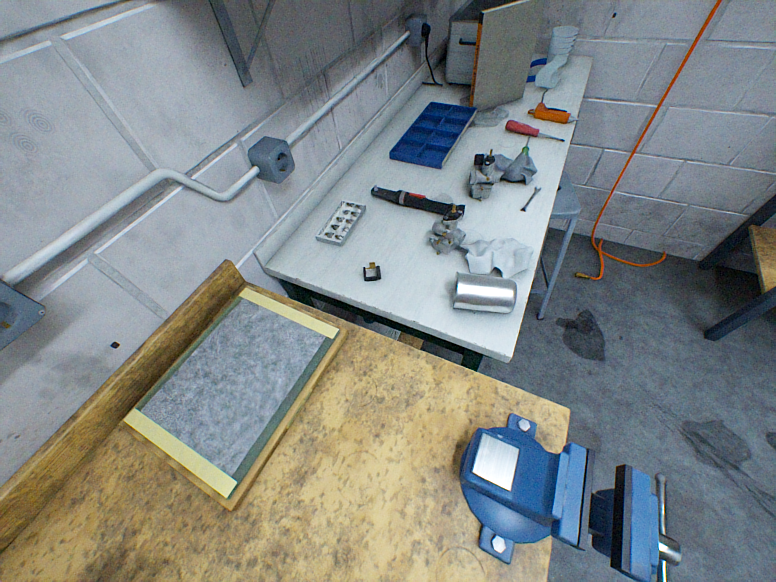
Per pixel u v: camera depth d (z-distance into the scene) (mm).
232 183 635
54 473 488
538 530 413
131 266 513
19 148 366
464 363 726
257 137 656
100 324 498
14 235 384
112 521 472
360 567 418
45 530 473
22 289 405
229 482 464
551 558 1096
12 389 427
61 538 465
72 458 504
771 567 1046
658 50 1227
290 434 521
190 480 479
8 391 424
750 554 1067
